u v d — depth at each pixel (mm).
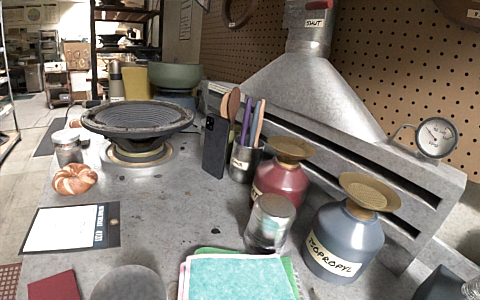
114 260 301
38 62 5289
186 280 255
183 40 1350
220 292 235
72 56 4138
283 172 380
